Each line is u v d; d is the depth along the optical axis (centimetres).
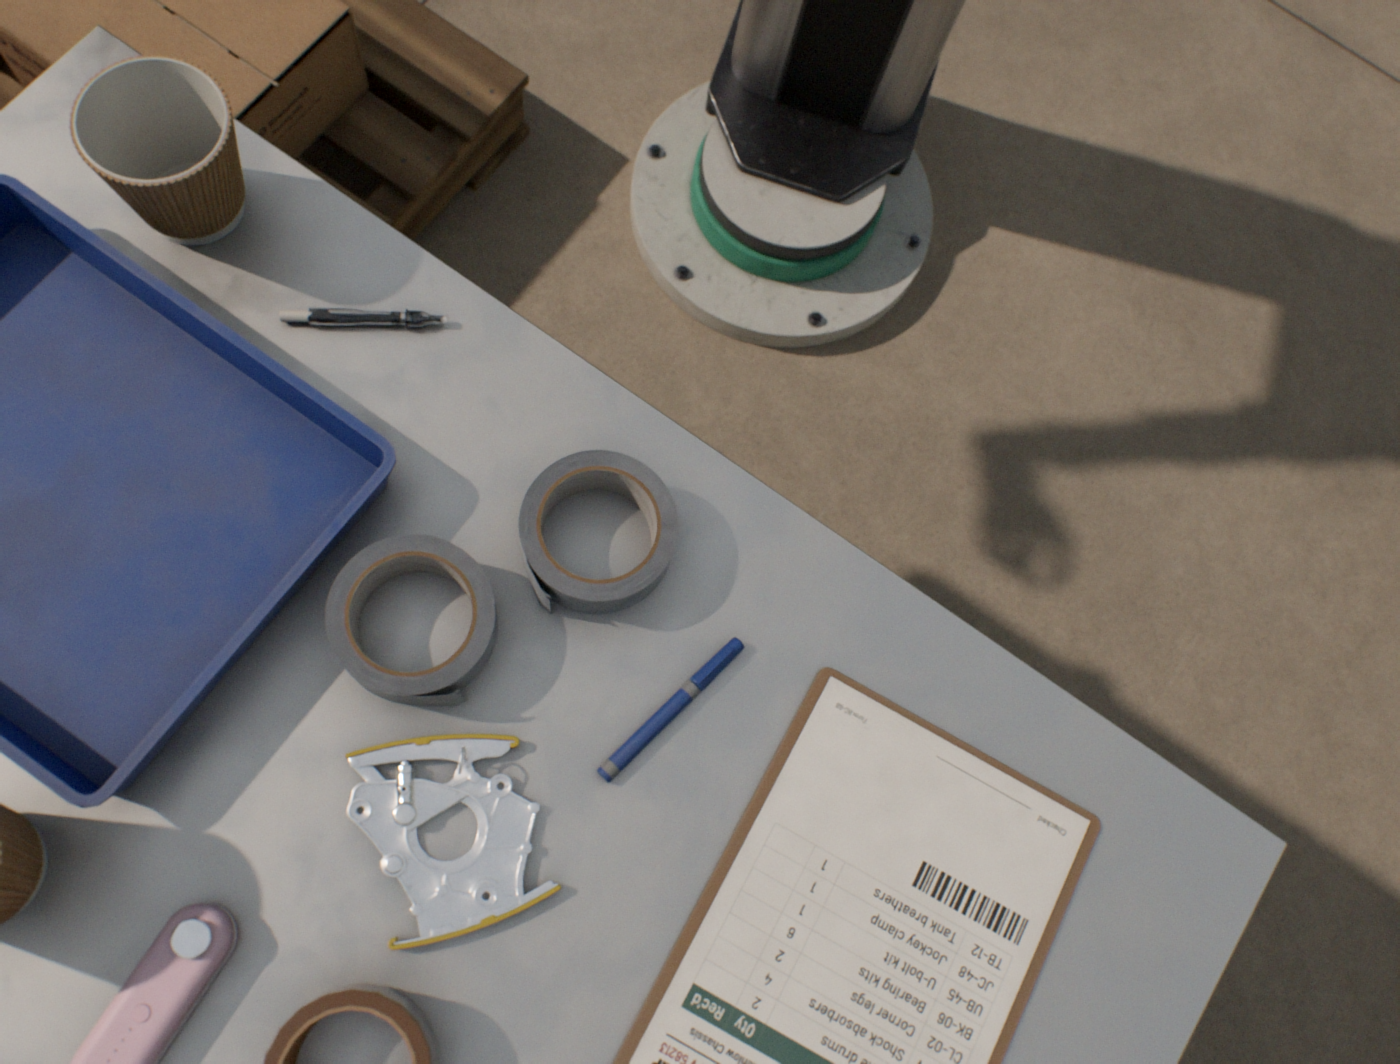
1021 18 215.4
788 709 87.4
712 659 86.8
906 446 188.6
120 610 83.4
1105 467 191.7
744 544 90.6
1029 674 90.4
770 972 81.7
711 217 184.6
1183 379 198.1
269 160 95.0
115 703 81.6
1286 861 176.9
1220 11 221.4
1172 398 196.8
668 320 189.8
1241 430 196.7
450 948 80.0
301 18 160.7
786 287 188.8
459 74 180.8
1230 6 222.1
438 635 85.9
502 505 89.2
